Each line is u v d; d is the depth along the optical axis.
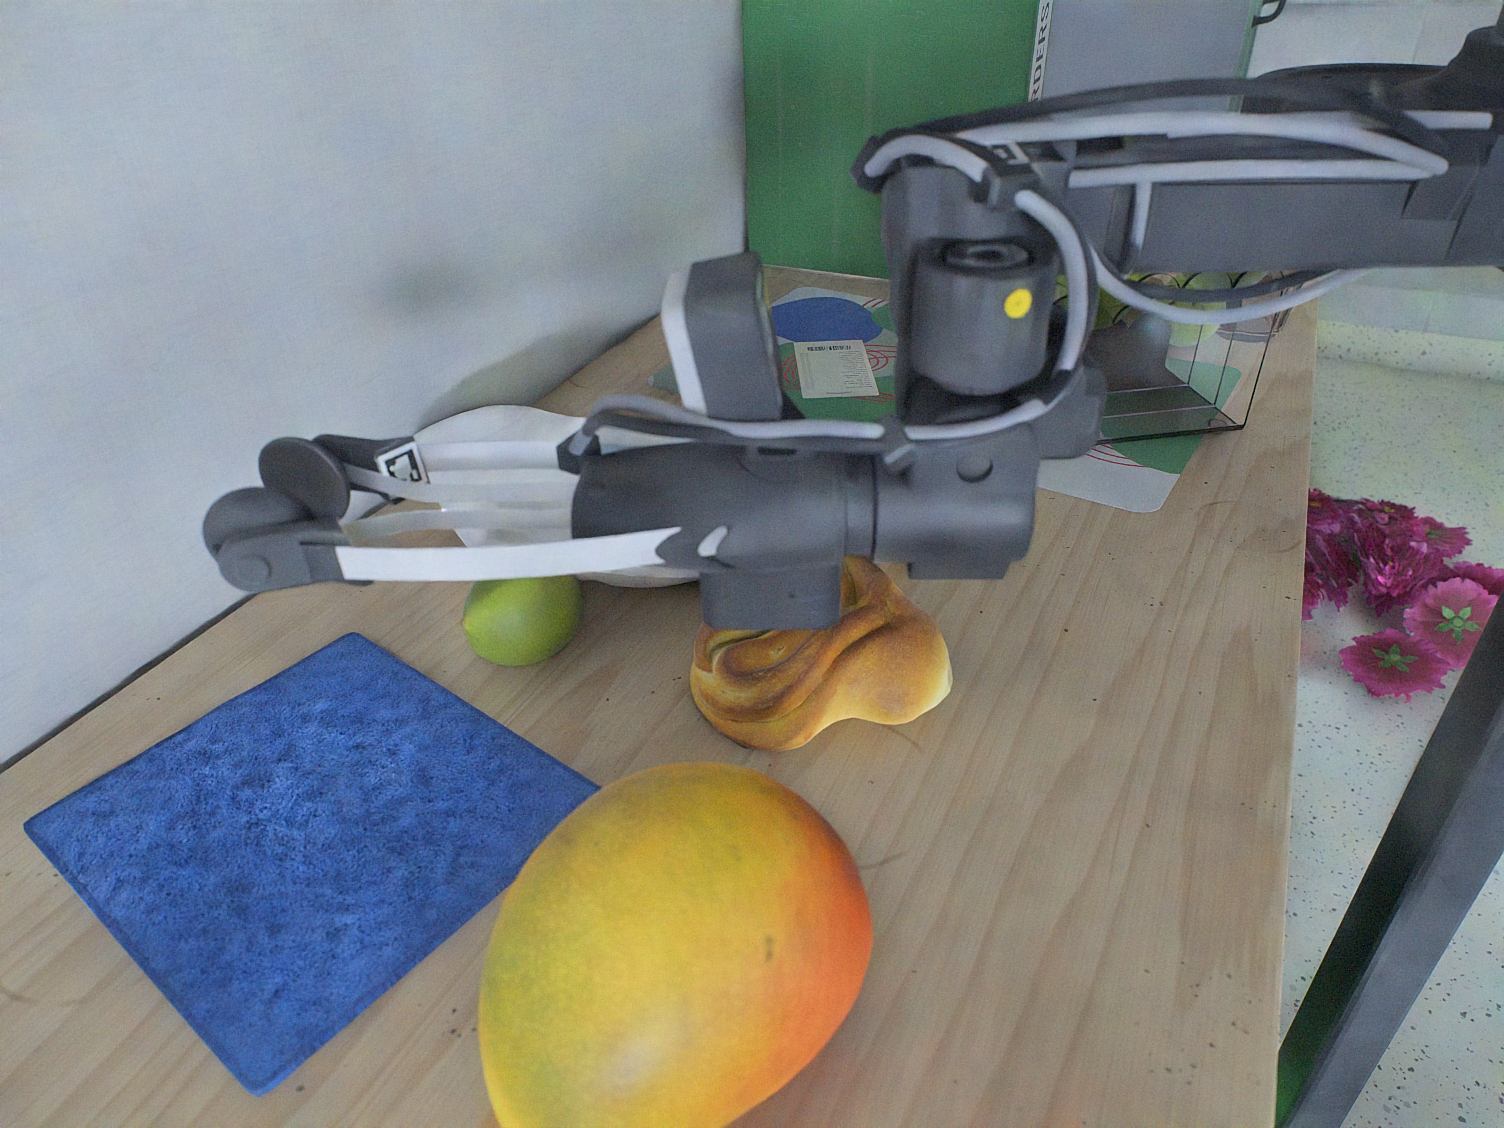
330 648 0.592
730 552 0.354
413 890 0.449
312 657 0.586
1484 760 0.480
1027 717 0.532
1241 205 0.371
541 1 0.780
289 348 0.640
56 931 0.442
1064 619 0.598
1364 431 2.315
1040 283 0.312
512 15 0.754
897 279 0.356
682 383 0.331
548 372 0.896
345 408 0.693
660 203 1.002
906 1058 0.383
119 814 0.491
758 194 1.088
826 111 1.010
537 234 0.839
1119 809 0.479
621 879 0.321
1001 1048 0.385
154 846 0.474
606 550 0.352
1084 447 0.387
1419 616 1.670
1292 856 1.354
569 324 0.908
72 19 0.484
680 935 0.311
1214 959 0.413
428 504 0.732
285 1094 0.380
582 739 0.529
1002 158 0.317
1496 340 2.462
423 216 0.719
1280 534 0.664
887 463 0.336
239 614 0.630
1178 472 0.731
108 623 0.571
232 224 0.585
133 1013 0.409
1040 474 0.736
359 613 0.626
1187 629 0.587
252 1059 0.387
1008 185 0.309
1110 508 0.697
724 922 0.315
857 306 1.023
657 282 1.031
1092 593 0.618
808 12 0.968
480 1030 0.327
